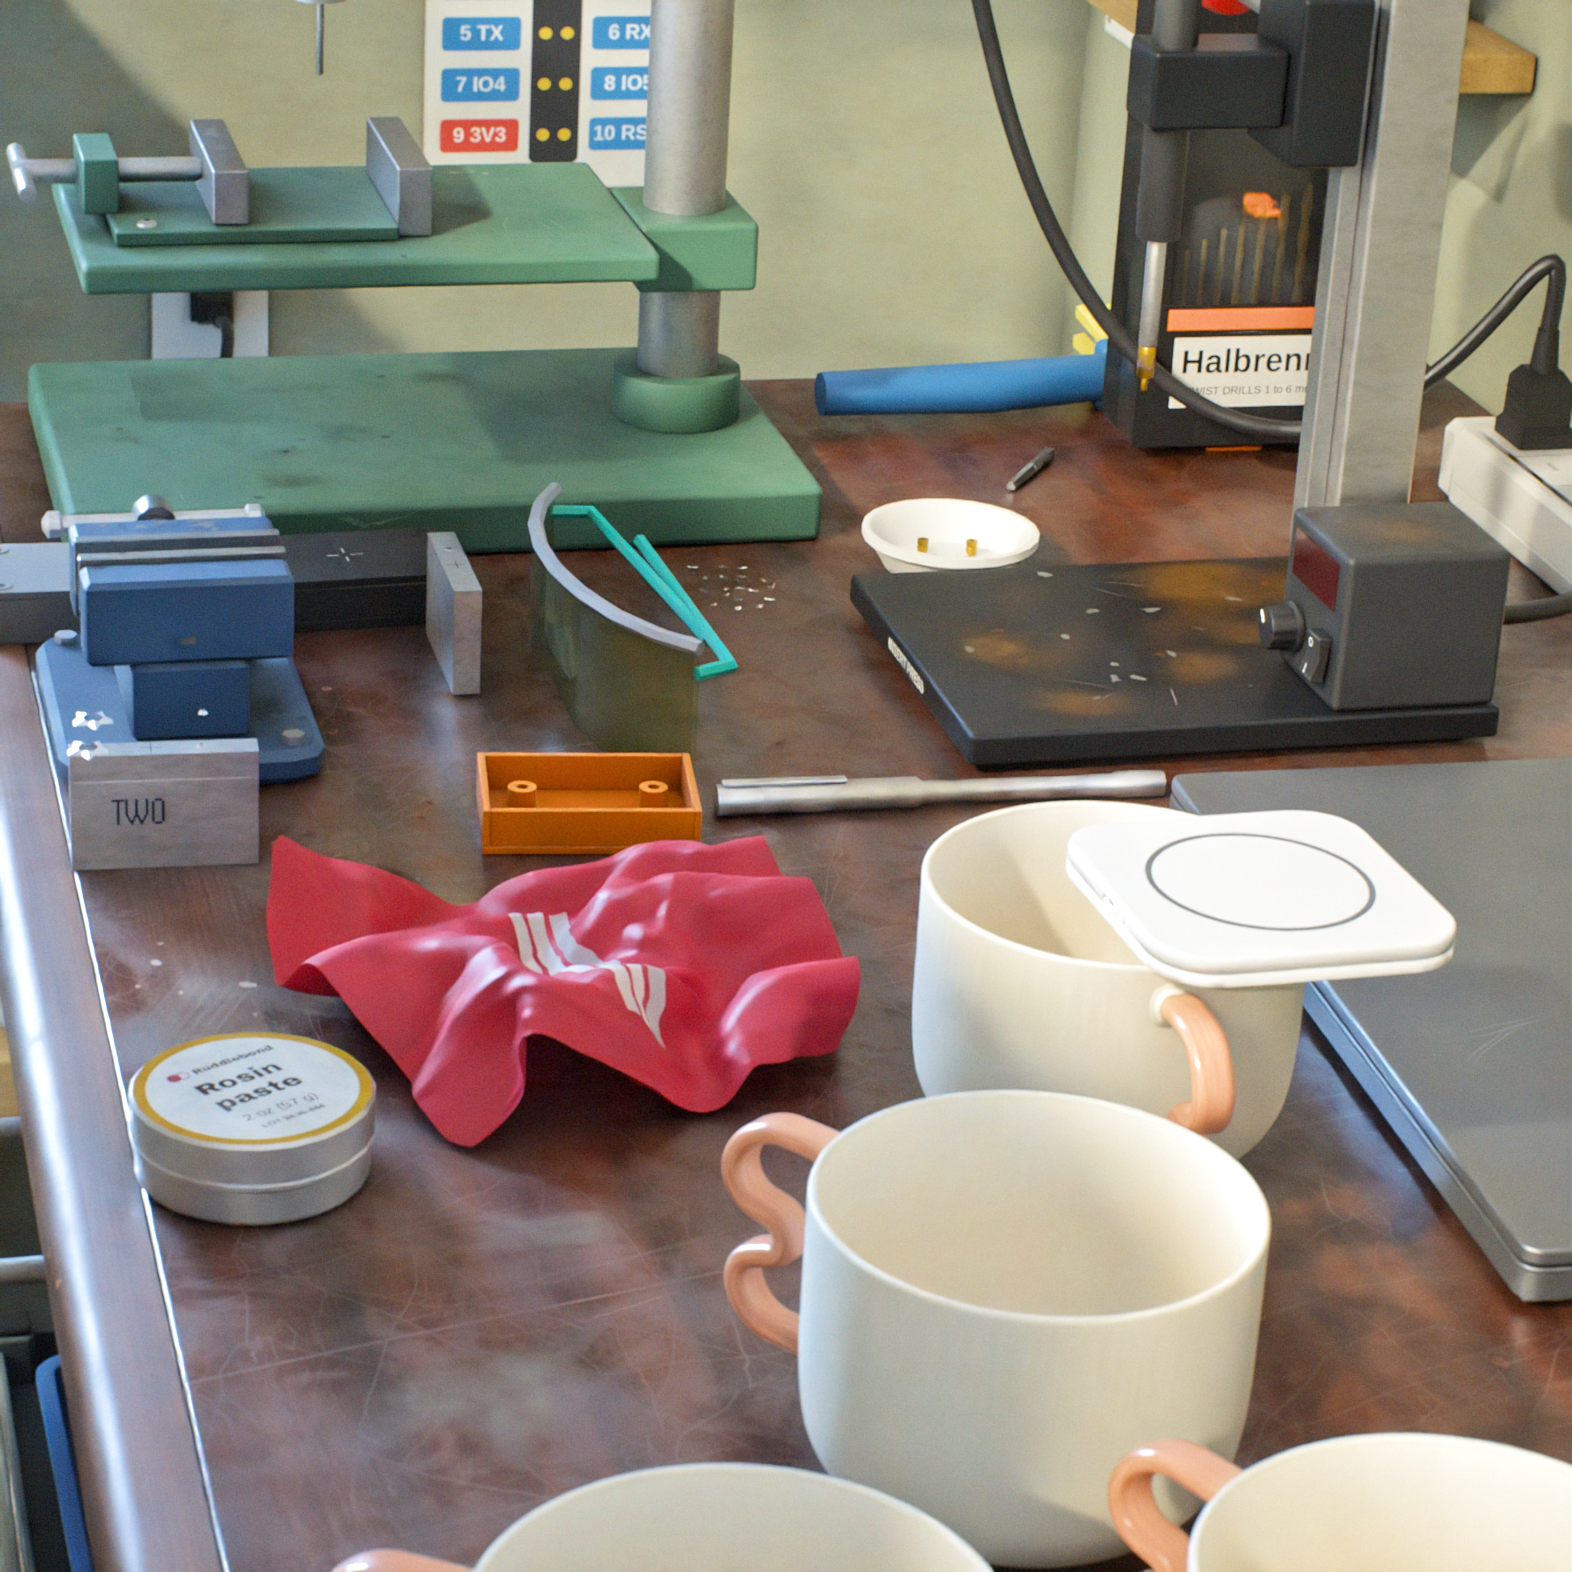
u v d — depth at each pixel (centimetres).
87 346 239.6
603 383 168.3
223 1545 93.6
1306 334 169.2
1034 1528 91.3
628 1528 82.7
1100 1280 100.2
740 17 241.6
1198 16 136.4
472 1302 104.2
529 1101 114.5
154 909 124.8
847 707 143.0
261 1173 106.2
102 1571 93.6
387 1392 100.0
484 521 154.7
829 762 138.3
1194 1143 97.2
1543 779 135.4
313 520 152.9
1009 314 254.0
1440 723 141.6
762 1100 115.3
